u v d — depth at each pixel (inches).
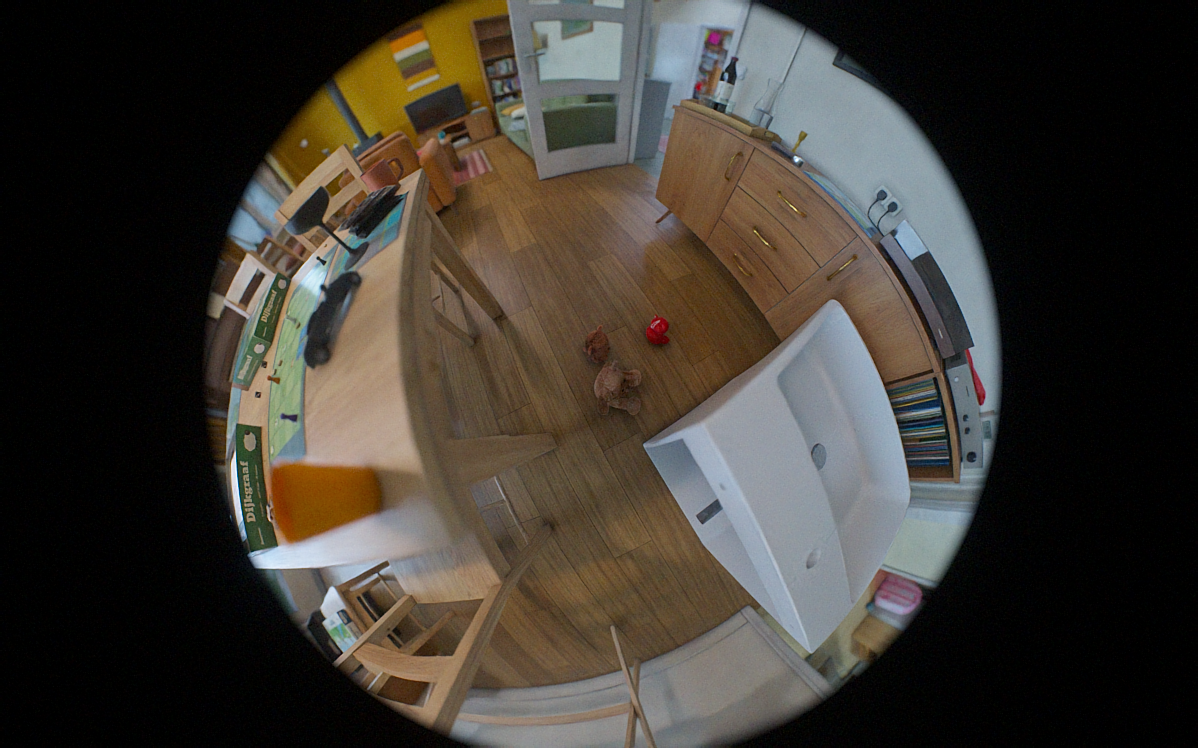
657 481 31.96
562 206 50.98
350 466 4.23
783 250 22.89
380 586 19.88
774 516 8.85
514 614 22.99
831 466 15.95
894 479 10.05
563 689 14.70
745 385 11.72
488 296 33.66
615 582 26.33
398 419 5.81
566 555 27.82
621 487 31.64
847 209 11.47
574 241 46.28
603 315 40.32
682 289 42.80
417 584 11.19
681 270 44.44
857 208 13.13
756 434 10.37
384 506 4.77
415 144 61.06
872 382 12.62
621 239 46.80
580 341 38.66
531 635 21.41
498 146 72.68
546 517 29.78
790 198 17.19
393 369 6.35
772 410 10.78
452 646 17.40
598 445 33.57
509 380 36.28
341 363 6.32
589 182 55.73
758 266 28.74
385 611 17.20
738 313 41.69
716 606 23.69
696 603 24.30
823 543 7.80
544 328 39.29
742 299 42.93
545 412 34.88
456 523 5.42
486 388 35.73
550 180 56.36
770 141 17.10
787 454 9.97
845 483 15.12
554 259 44.43
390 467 5.26
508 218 49.58
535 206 51.16
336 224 45.43
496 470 12.16
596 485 31.67
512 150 68.81
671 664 16.84
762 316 41.87
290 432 4.76
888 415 11.08
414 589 10.88
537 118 35.33
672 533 29.21
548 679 16.62
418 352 7.96
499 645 19.55
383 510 4.71
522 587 25.26
